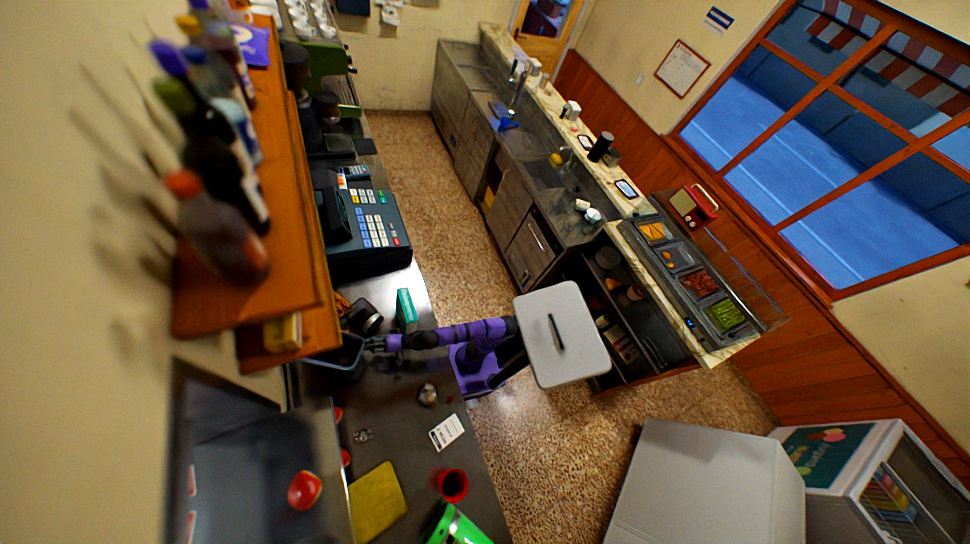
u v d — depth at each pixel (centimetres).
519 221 239.4
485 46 319.4
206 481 80.8
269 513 80.9
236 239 46.9
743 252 263.3
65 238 34.5
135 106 54.2
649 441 209.7
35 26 36.9
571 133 236.9
